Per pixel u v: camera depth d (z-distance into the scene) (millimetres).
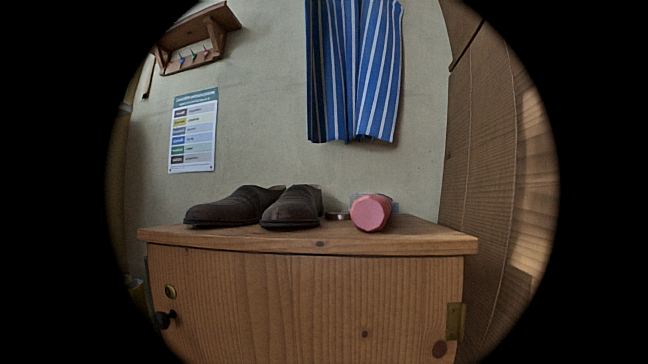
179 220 649
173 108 672
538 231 183
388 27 500
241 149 621
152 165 680
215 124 638
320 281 233
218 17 571
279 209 275
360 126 469
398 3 558
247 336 244
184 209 647
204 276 257
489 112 307
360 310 224
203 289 257
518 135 233
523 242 206
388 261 222
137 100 716
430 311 212
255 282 245
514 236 224
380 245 216
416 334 213
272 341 239
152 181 676
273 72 616
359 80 490
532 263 183
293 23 615
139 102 713
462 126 410
